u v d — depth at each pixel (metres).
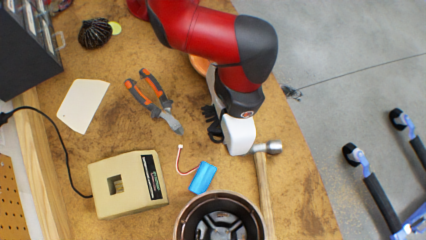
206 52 0.486
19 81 0.681
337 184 1.549
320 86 1.608
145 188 0.717
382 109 1.534
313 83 1.616
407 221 1.394
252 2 1.718
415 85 1.501
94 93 0.826
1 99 0.716
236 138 0.624
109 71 0.828
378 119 1.534
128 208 0.714
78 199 0.806
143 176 0.722
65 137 0.829
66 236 0.751
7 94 0.708
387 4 1.566
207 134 0.769
